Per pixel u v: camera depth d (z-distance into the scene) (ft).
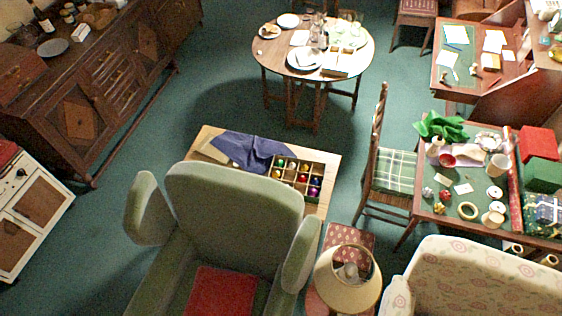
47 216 7.813
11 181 6.803
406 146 9.499
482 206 5.901
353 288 4.284
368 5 13.631
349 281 4.754
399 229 8.087
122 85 9.127
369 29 12.703
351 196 8.648
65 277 7.710
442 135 6.095
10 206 6.896
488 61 7.578
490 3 8.835
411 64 11.482
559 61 6.262
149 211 5.266
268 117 10.320
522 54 7.440
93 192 8.996
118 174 9.302
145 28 9.498
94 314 7.229
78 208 8.732
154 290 5.596
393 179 6.977
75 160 8.157
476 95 7.133
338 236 7.028
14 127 7.274
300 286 4.992
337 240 6.979
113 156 9.420
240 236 5.683
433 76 7.510
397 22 10.854
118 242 8.154
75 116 7.868
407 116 10.141
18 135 7.585
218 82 11.310
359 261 6.722
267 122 10.204
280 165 6.219
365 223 8.207
